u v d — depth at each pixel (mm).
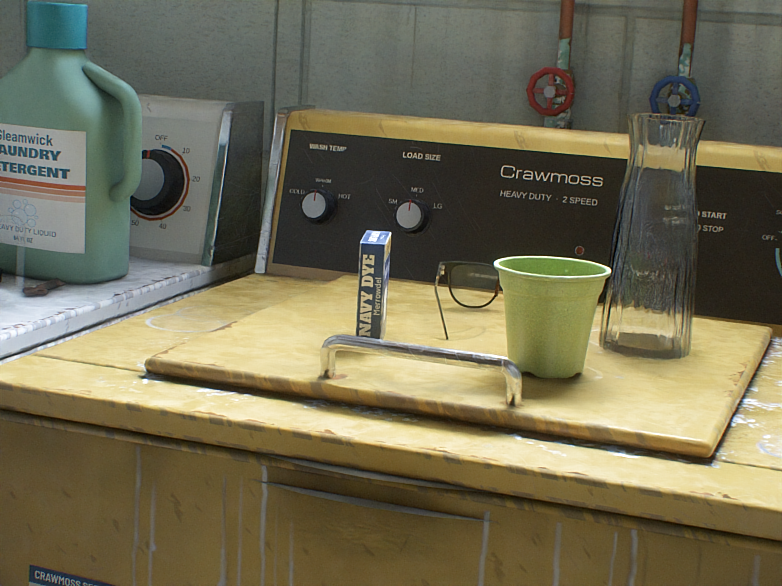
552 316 1153
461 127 1578
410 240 1579
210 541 1092
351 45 1815
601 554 987
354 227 1601
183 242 1667
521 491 995
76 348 1248
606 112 1718
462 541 1021
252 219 1739
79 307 1405
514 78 1750
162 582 1113
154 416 1086
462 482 1009
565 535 993
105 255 1517
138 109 1485
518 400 1087
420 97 1795
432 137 1581
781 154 1466
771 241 1456
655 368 1226
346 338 1121
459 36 1765
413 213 1561
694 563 965
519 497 1006
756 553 950
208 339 1242
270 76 1859
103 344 1267
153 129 1691
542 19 1726
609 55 1706
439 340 1285
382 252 1222
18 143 1504
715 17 1661
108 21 1927
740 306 1461
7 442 1141
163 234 1676
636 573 980
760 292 1456
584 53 1716
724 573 959
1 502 1153
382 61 1804
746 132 1667
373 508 1040
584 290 1150
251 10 1853
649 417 1076
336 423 1070
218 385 1155
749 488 974
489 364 1082
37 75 1495
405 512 1019
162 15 1898
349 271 1599
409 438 1044
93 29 1936
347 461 1037
